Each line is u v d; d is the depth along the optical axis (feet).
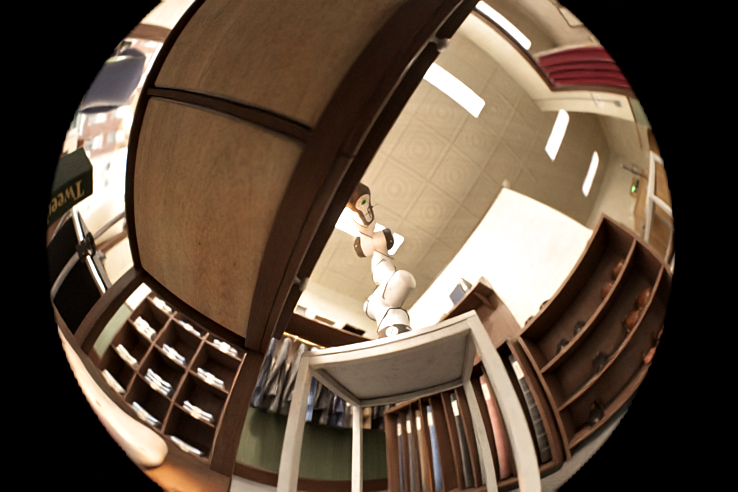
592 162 5.854
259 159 0.839
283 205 0.894
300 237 0.979
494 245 5.414
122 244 3.545
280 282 1.109
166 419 1.388
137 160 0.711
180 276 1.201
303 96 0.706
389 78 0.631
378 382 1.563
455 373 1.567
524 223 4.469
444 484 1.348
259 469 2.185
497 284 4.711
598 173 6.143
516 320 3.597
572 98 2.694
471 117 6.312
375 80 0.633
